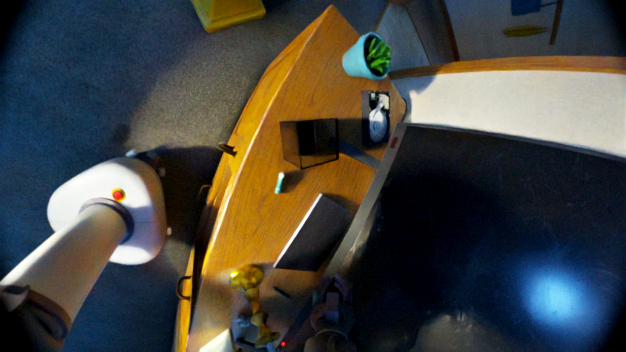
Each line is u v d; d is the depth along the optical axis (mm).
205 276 269
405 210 280
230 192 266
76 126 319
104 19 273
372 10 948
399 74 611
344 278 226
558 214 103
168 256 649
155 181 432
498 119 303
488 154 196
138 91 438
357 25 919
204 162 673
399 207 291
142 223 381
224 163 554
